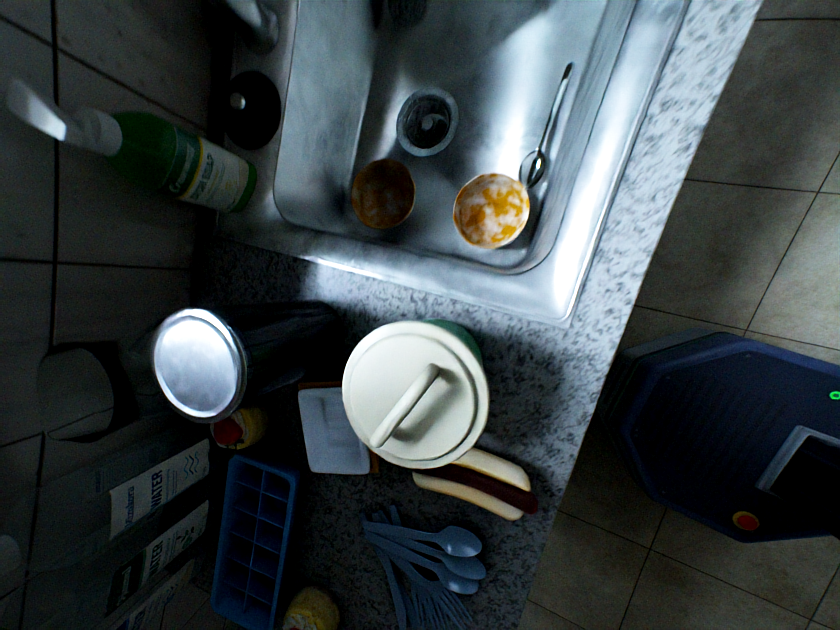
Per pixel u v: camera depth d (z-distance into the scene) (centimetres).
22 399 36.1
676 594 114.7
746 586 109.1
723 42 31.0
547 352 37.9
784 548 105.3
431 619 44.0
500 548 42.1
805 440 78.8
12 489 37.9
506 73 52.1
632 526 115.7
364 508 47.0
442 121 59.1
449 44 53.9
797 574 105.3
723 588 110.8
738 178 97.6
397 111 57.3
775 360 80.0
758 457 83.2
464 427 27.1
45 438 39.0
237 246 47.9
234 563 54.0
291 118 44.3
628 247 34.5
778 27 92.7
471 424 27.2
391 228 60.0
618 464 114.6
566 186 37.5
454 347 27.2
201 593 76.4
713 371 83.4
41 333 35.8
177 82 41.4
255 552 50.5
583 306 36.3
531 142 52.2
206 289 50.3
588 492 118.4
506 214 53.6
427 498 44.1
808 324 97.4
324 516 49.0
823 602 104.5
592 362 36.7
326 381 46.3
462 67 53.7
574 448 38.3
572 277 36.0
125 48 36.1
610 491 116.3
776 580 106.8
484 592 43.4
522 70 51.5
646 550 115.5
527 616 129.9
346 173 59.8
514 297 37.9
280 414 49.2
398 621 46.4
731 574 109.7
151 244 43.4
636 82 32.7
